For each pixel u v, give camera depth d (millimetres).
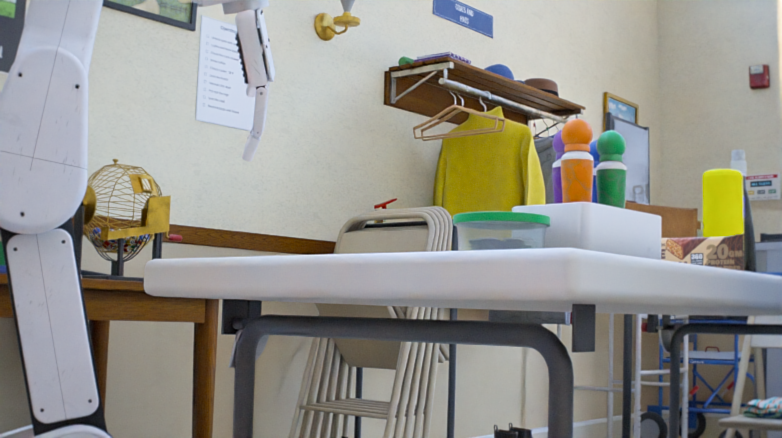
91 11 1410
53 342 1351
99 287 2143
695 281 979
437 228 3240
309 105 3601
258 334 1189
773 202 5369
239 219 3320
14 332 2669
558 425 897
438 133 4185
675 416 2134
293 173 3523
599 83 5320
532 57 4800
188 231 3145
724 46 5650
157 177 3070
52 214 1316
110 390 2897
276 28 3493
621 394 5344
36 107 1321
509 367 4509
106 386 2887
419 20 4126
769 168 5402
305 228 3555
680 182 5766
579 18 5191
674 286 939
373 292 936
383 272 928
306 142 3580
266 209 3415
